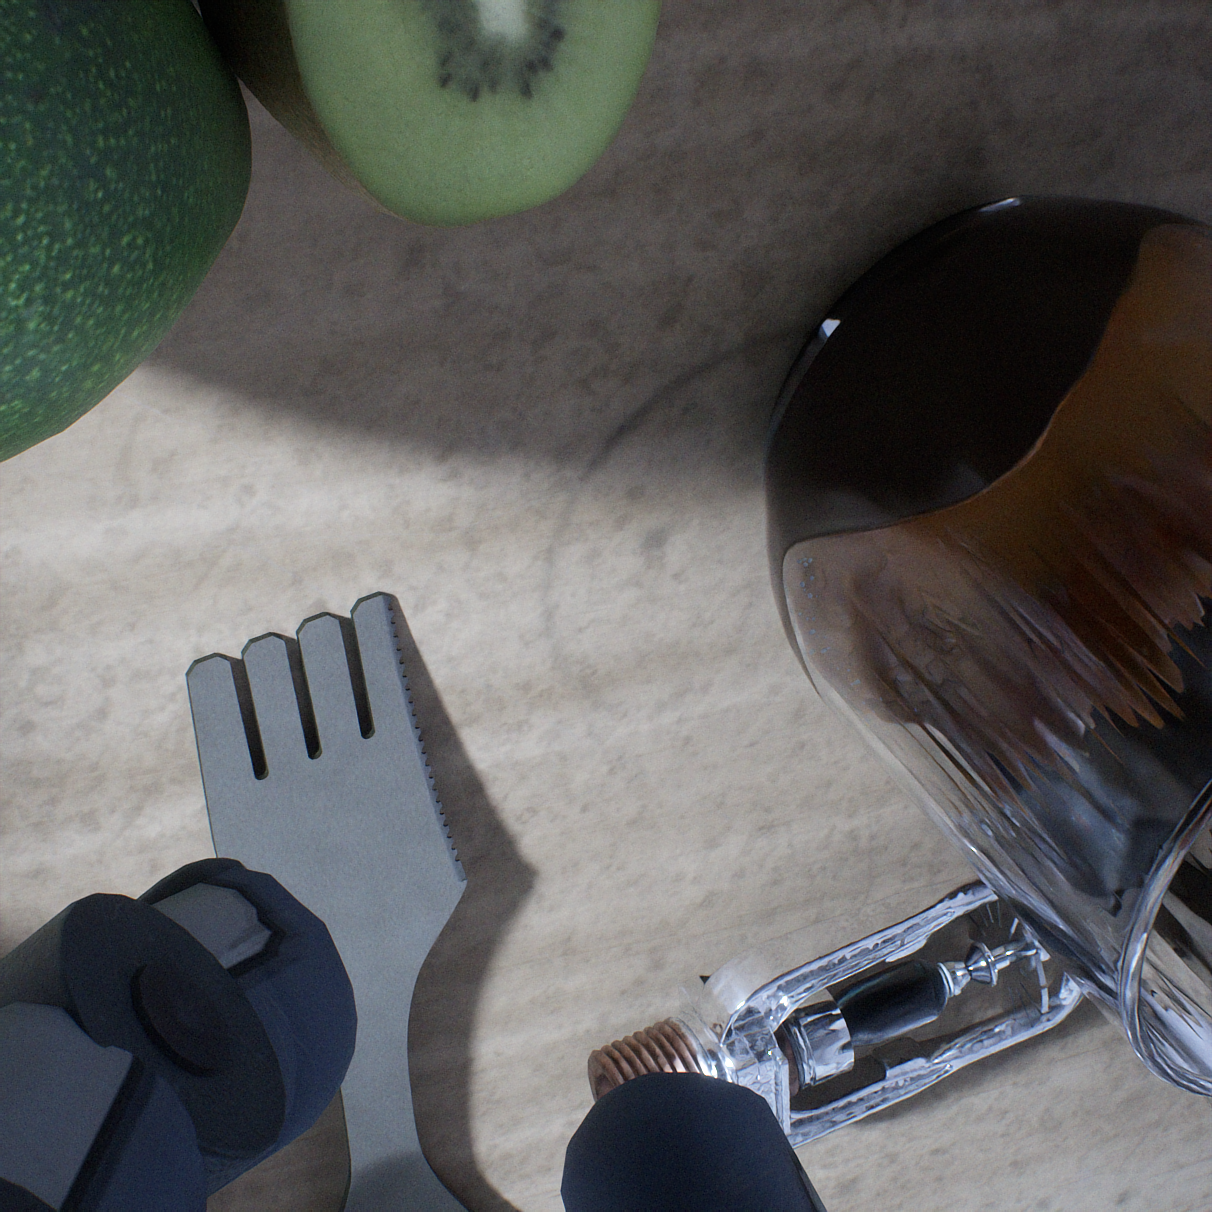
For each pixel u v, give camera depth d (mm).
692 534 451
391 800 446
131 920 164
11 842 426
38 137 280
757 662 473
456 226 339
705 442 441
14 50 279
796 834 501
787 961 498
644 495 442
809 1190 188
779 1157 186
